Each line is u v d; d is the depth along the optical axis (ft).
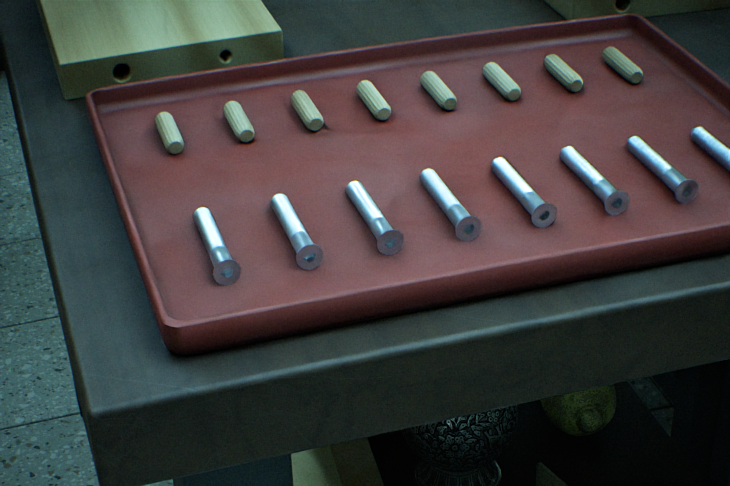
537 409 4.646
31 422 6.040
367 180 1.758
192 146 1.845
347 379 1.482
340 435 1.525
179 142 1.812
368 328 1.513
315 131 1.873
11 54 2.159
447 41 2.054
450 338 1.499
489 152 1.816
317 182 1.755
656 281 1.583
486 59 2.064
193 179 1.769
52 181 1.803
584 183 1.745
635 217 1.675
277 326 1.480
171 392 1.427
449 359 1.510
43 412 6.093
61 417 6.071
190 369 1.457
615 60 2.010
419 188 1.739
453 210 1.643
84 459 5.827
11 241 7.300
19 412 6.096
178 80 1.955
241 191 1.740
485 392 1.555
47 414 6.081
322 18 2.242
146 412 1.423
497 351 1.525
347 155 1.814
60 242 1.675
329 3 2.297
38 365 6.380
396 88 1.982
